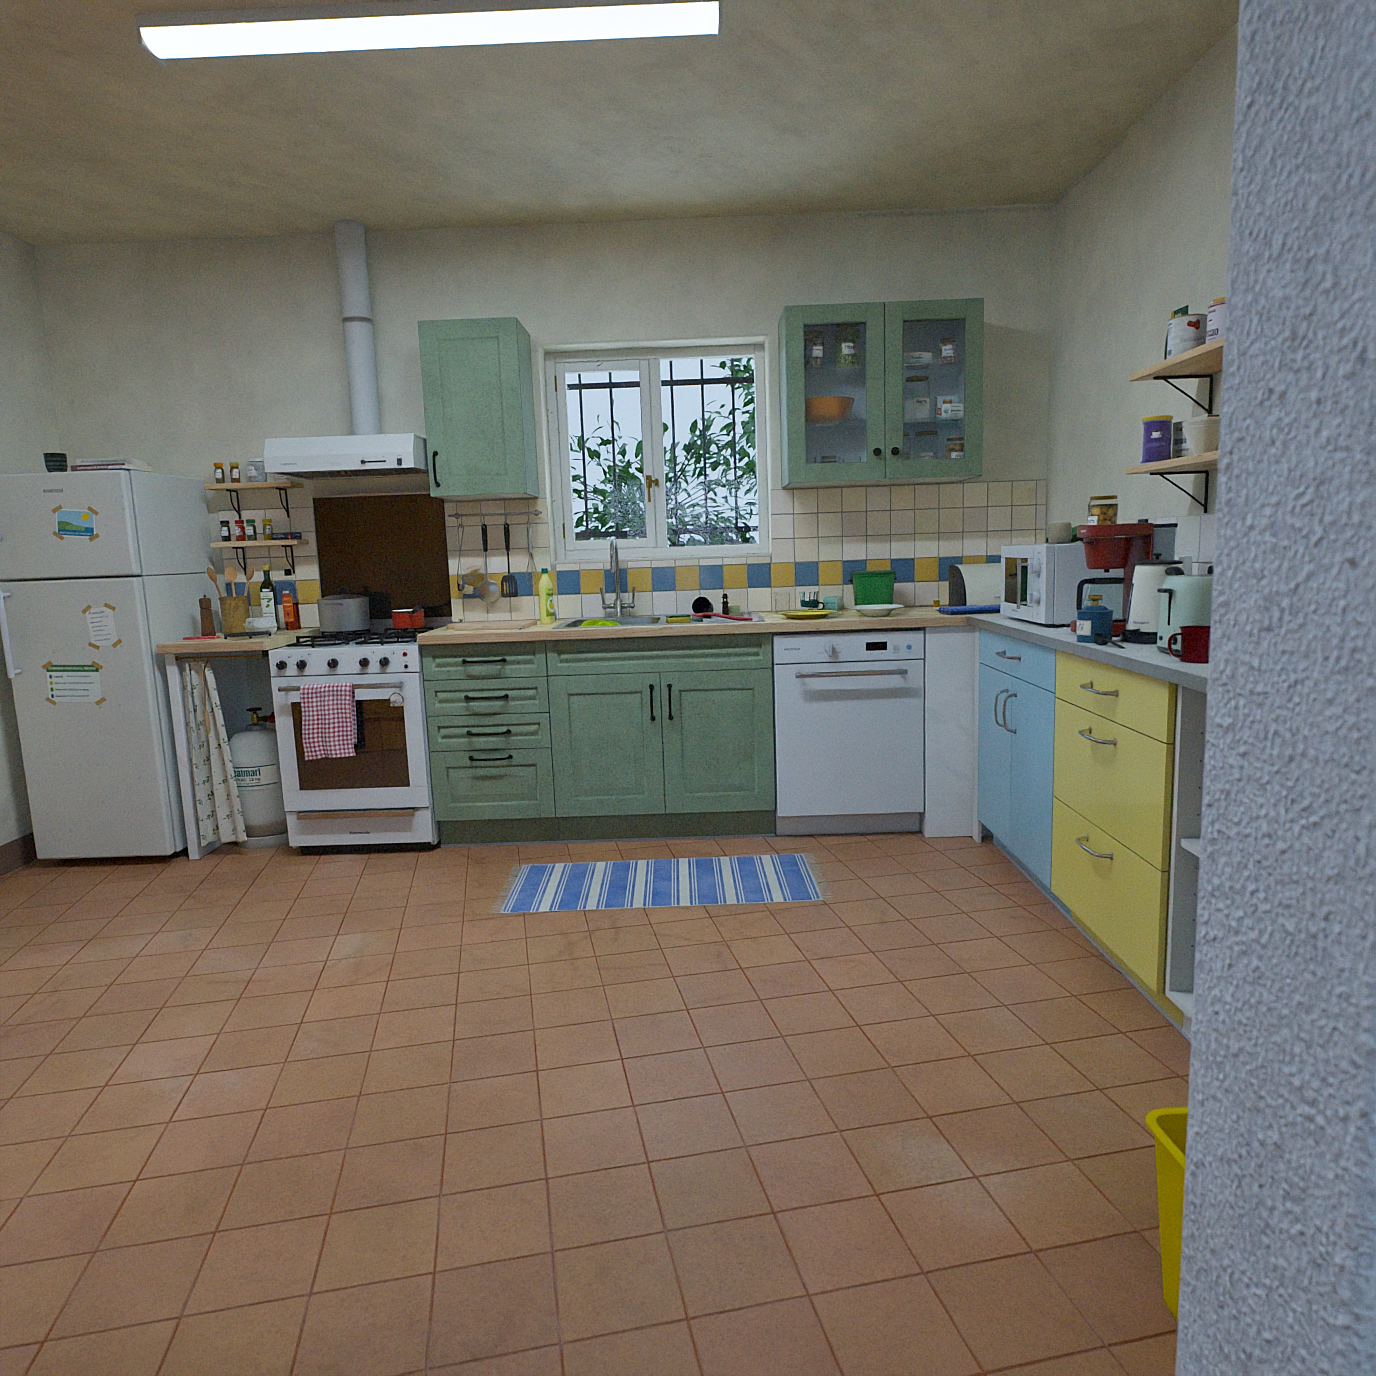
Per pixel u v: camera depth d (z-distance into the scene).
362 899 3.415
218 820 3.939
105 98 2.868
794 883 3.407
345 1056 2.341
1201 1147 1.103
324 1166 1.919
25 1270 1.664
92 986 2.785
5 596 3.696
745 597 4.330
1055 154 3.555
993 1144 1.911
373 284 4.152
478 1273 1.618
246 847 4.073
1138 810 2.357
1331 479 0.837
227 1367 1.448
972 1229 1.679
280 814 4.062
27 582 3.717
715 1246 1.661
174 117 3.006
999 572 4.047
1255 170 0.934
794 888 3.358
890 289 4.133
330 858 3.898
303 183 3.569
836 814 3.876
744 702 3.825
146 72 2.726
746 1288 1.565
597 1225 1.723
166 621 3.913
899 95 3.037
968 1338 1.451
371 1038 2.424
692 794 3.887
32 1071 2.324
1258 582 0.952
